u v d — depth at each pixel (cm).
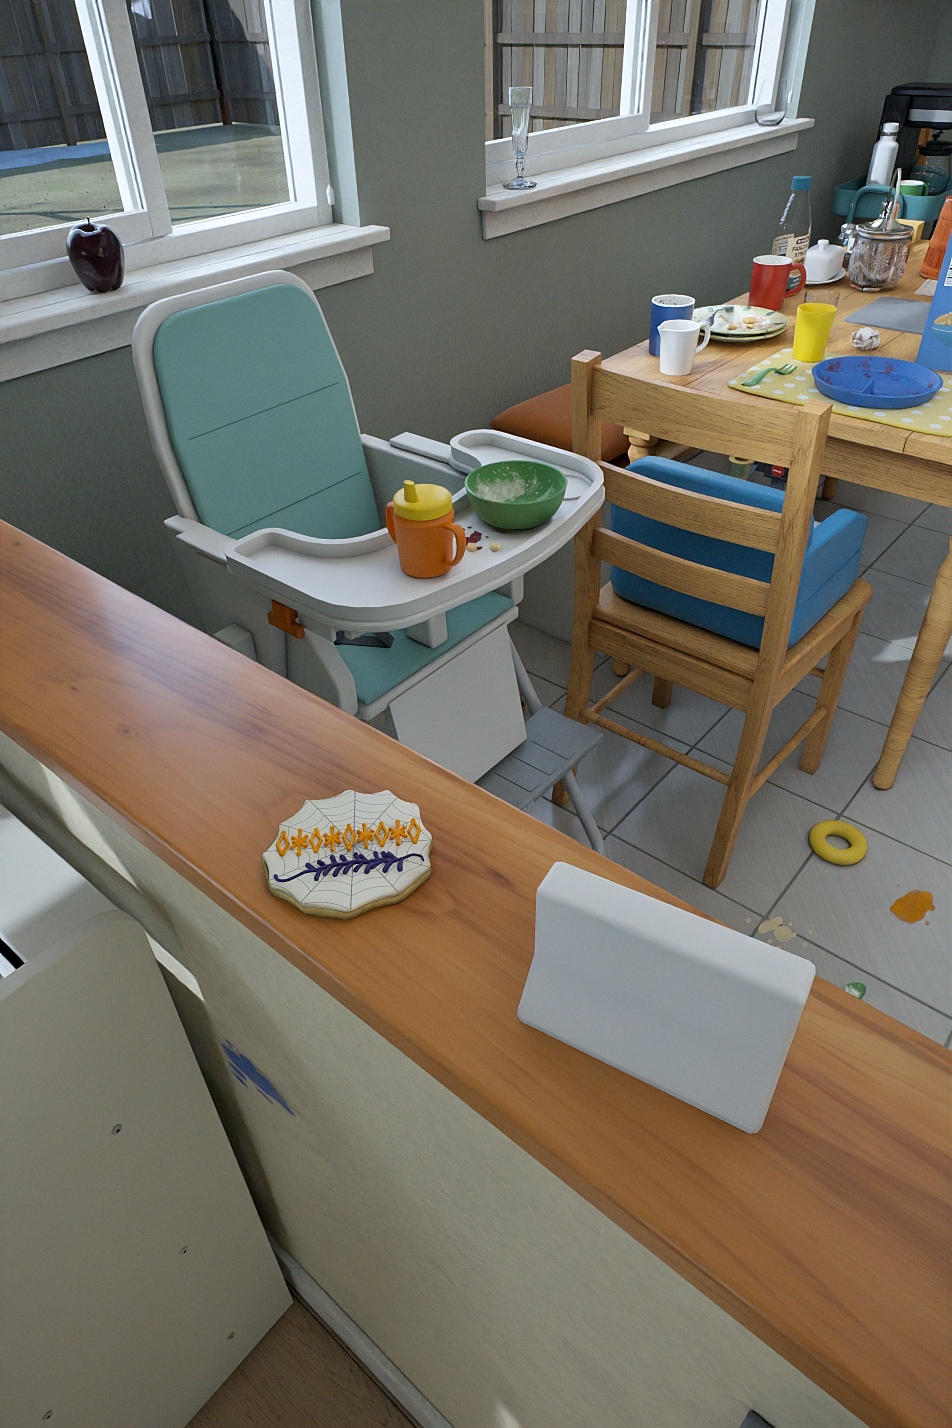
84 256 131.2
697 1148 40.3
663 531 150.4
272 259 151.8
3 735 77.4
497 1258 60.4
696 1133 40.8
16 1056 64.3
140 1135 78.9
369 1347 106.5
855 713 208.5
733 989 38.5
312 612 103.1
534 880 52.6
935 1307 35.3
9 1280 73.2
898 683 216.5
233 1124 96.7
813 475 119.7
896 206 210.8
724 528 132.3
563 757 148.6
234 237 158.1
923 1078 42.6
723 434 123.1
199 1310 99.3
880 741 200.4
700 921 40.1
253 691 67.6
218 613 123.9
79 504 147.8
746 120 270.1
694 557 148.9
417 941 49.5
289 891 51.3
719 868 166.3
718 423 122.7
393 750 61.9
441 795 58.3
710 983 39.1
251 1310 109.1
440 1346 84.9
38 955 64.1
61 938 65.2
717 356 176.6
